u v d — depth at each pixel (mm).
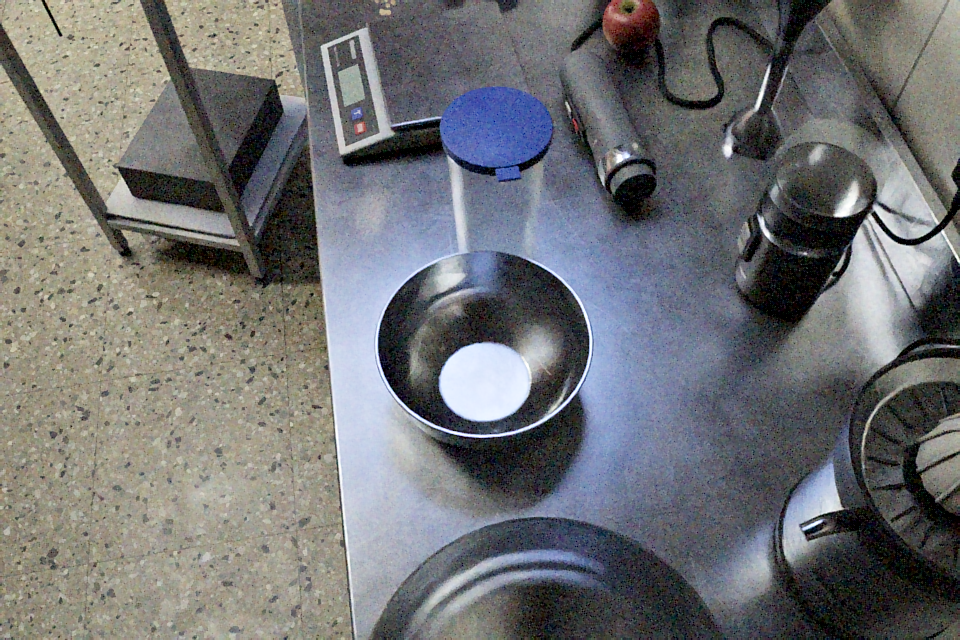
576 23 1067
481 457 754
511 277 798
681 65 1022
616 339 817
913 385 588
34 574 1571
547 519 615
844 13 913
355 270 866
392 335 772
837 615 641
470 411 778
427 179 930
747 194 912
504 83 952
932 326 805
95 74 2311
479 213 903
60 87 2286
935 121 788
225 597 1545
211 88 1908
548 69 1022
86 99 2258
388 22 1013
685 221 892
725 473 742
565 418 773
